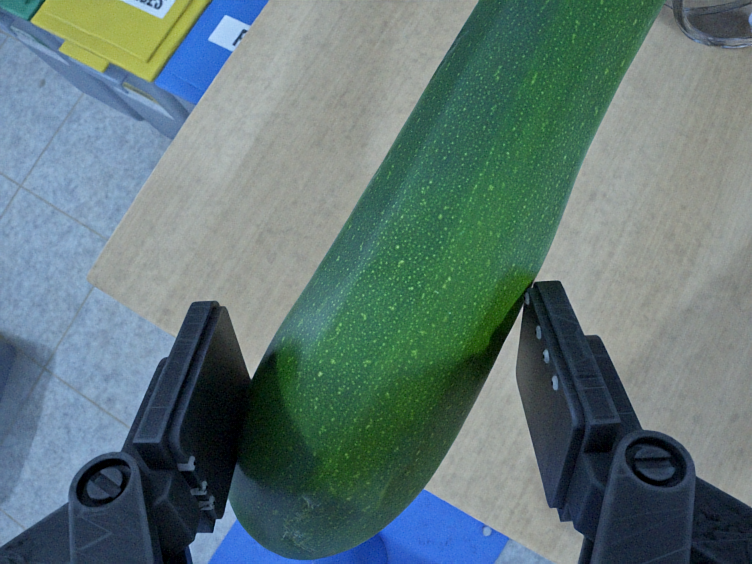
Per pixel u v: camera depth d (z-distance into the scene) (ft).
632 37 0.337
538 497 0.769
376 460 0.349
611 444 0.278
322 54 0.924
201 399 0.329
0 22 2.895
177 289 0.861
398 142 0.374
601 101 0.345
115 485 0.276
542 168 0.339
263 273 0.857
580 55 0.327
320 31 0.933
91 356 3.876
